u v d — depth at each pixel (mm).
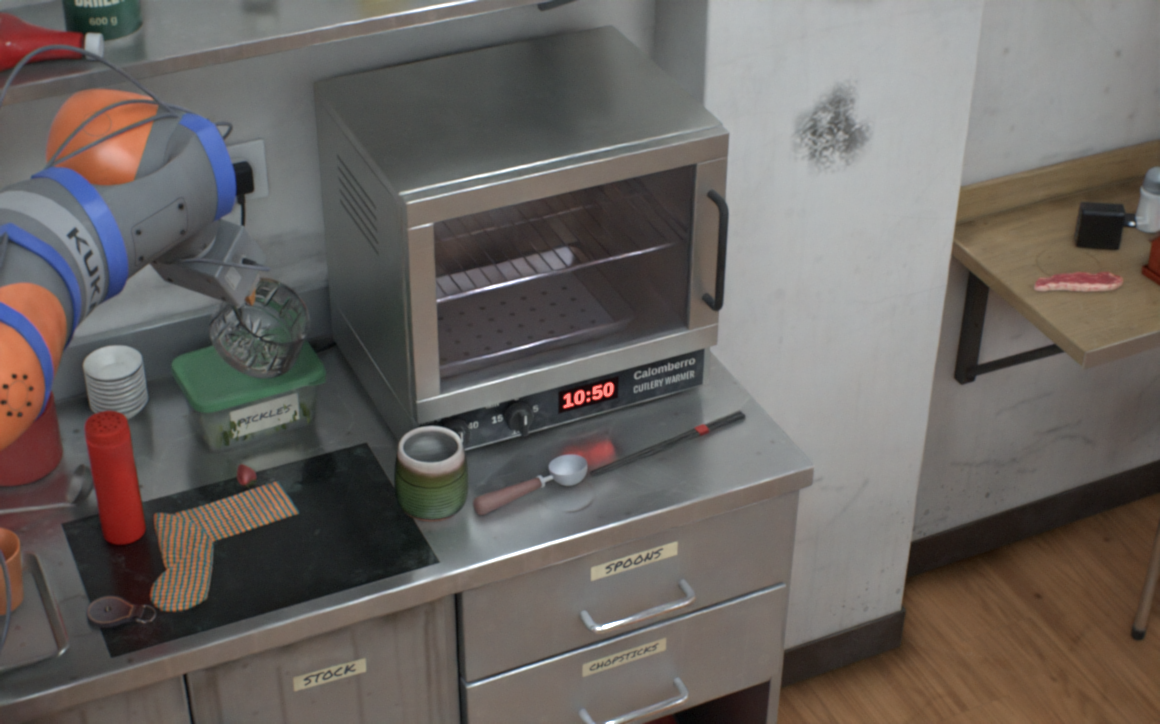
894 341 2924
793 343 2830
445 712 2345
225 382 2370
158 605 2149
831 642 3246
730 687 2564
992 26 2869
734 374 2810
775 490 2376
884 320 2889
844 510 3085
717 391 2511
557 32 2537
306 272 2567
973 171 3015
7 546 2143
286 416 2404
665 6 2555
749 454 2400
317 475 2354
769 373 2841
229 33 2126
